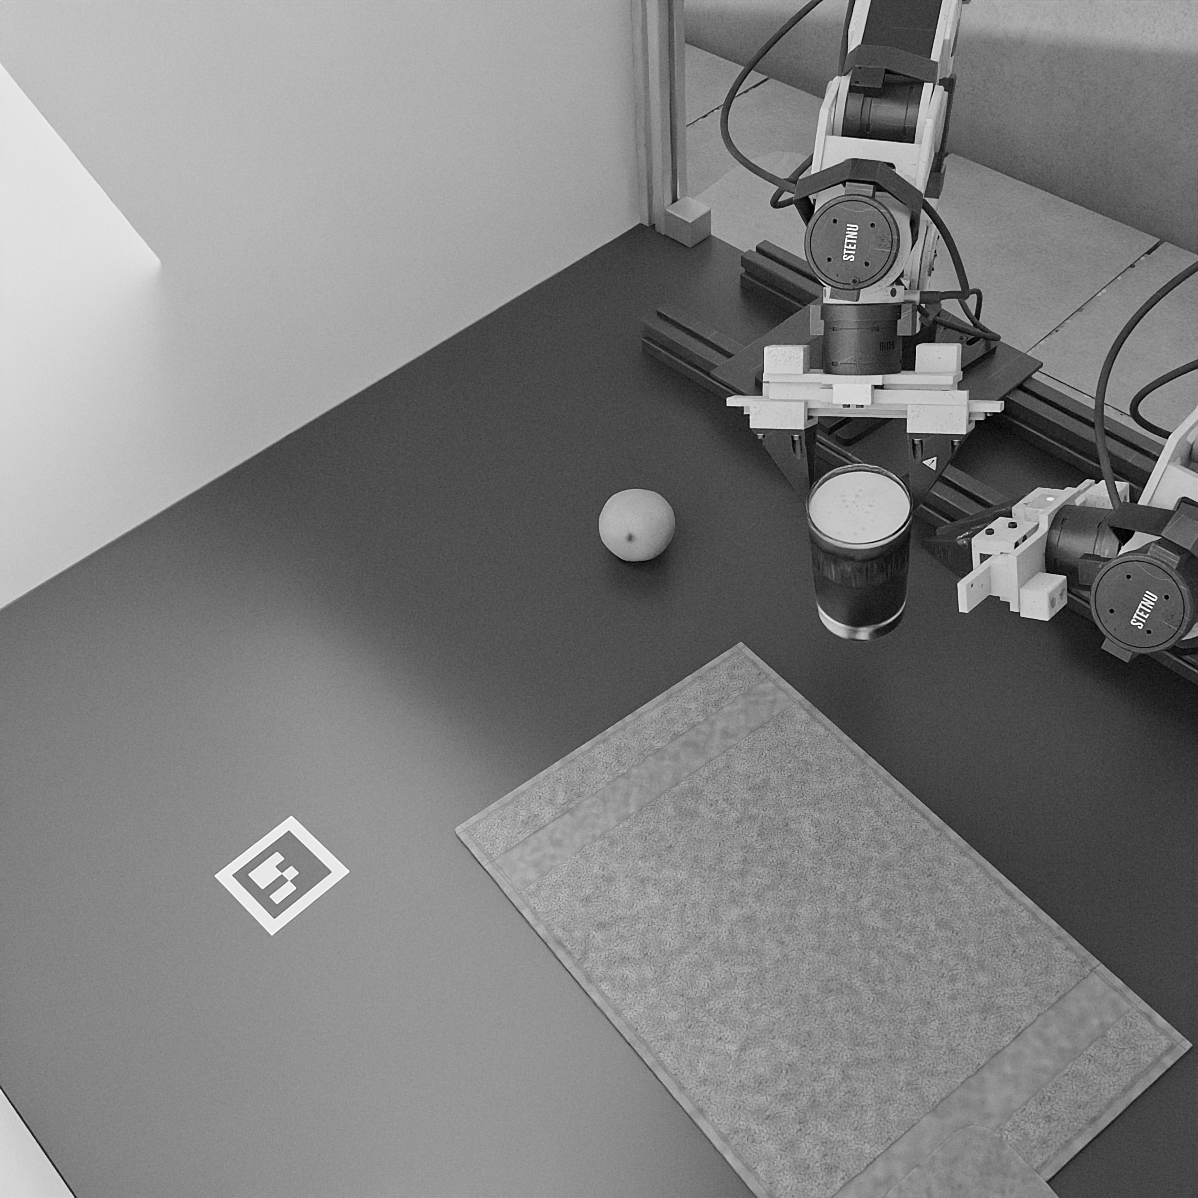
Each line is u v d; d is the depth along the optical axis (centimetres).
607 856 107.3
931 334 131.8
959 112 303.0
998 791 109.6
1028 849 106.1
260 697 120.1
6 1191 64.3
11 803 114.2
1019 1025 96.5
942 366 102.4
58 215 112.3
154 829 111.7
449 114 135.2
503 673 120.3
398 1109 95.6
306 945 104.2
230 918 106.0
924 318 125.9
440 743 115.8
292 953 103.8
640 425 140.3
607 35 144.4
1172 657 115.4
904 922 102.2
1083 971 98.9
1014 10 279.4
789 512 131.1
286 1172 93.1
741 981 99.9
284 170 125.3
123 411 126.8
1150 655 117.2
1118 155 281.2
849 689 117.1
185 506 136.3
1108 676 116.4
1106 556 91.9
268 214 126.6
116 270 118.7
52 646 125.3
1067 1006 97.2
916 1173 90.1
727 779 111.3
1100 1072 94.0
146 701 120.5
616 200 158.9
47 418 121.5
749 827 108.3
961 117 303.4
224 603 127.5
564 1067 96.9
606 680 119.1
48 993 102.7
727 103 107.8
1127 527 85.6
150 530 134.4
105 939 105.4
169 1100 96.9
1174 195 277.2
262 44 117.1
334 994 101.5
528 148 145.0
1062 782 109.8
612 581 126.6
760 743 113.4
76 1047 99.8
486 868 107.2
